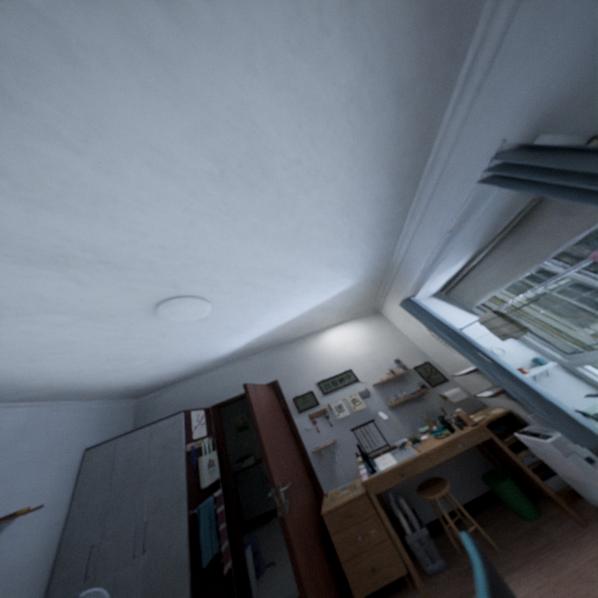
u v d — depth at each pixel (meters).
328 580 1.332
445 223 1.400
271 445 1.715
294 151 0.896
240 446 4.080
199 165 0.814
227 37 0.581
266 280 1.619
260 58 0.636
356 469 2.014
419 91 0.874
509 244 1.486
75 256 0.938
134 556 1.492
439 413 2.219
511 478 1.756
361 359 2.796
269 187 0.992
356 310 3.056
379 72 0.771
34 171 0.666
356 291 2.451
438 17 0.702
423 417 2.218
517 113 0.837
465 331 2.010
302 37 0.631
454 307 2.223
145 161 0.745
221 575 1.598
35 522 1.592
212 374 3.007
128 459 1.969
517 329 1.458
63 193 0.738
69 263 0.955
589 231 1.104
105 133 0.652
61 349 1.437
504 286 1.680
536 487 1.586
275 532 2.704
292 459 1.909
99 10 0.484
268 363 2.994
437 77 0.854
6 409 1.775
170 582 1.395
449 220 1.362
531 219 1.299
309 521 1.545
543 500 1.551
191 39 0.562
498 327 1.586
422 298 2.349
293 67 0.678
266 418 1.934
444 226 1.419
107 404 2.537
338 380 2.643
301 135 0.854
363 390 2.446
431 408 2.264
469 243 1.492
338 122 0.863
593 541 1.172
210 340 2.154
